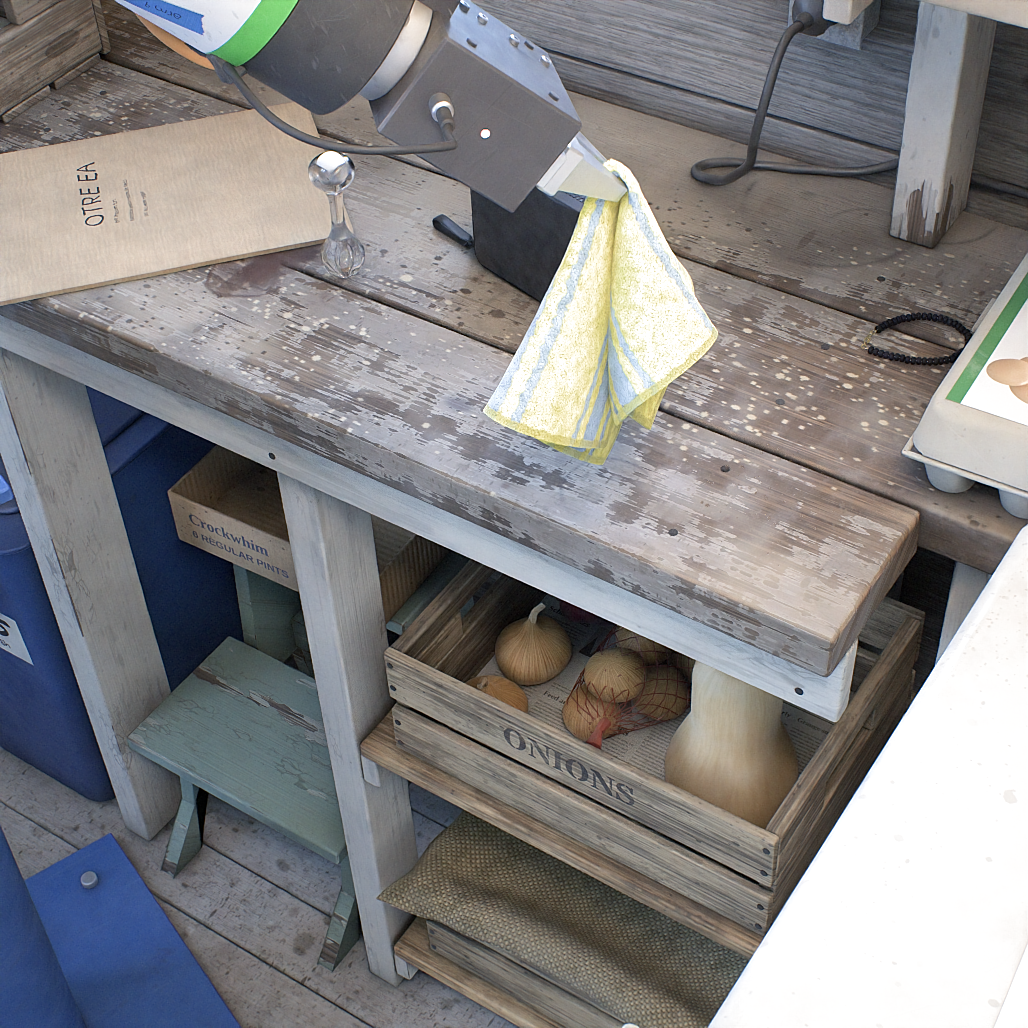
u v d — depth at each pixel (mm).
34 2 1481
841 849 866
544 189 904
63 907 1952
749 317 1270
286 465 1316
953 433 1086
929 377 1213
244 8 794
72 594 1730
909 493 1131
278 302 1306
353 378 1238
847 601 1065
